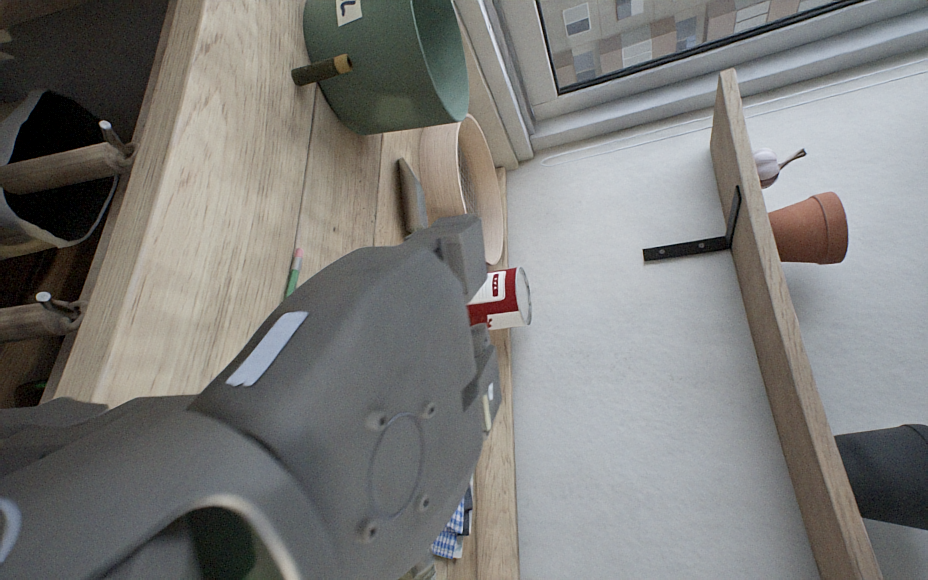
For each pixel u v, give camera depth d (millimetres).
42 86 930
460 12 788
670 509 761
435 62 659
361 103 559
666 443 793
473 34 820
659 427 804
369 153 643
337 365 109
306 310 122
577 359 887
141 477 80
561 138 1052
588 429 837
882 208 823
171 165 367
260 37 479
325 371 108
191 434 88
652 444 799
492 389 213
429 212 796
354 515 108
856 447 617
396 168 714
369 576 117
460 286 157
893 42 883
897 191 826
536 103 1021
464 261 181
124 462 82
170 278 352
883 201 827
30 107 769
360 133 615
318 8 541
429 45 654
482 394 197
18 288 914
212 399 107
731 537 727
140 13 795
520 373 912
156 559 73
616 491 792
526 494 833
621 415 829
